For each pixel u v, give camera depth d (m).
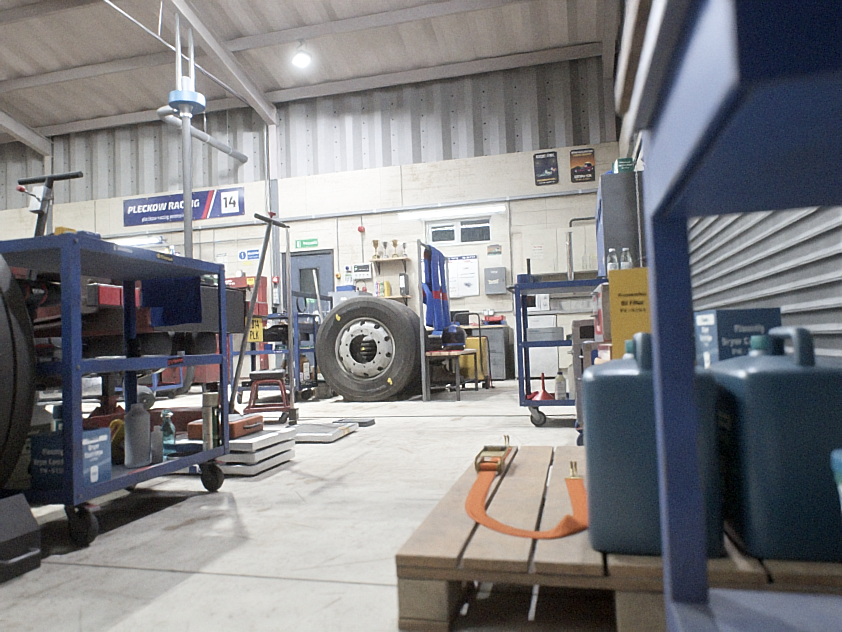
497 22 8.115
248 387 6.068
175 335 3.538
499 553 1.141
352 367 5.780
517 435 3.460
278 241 9.668
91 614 1.276
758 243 2.576
